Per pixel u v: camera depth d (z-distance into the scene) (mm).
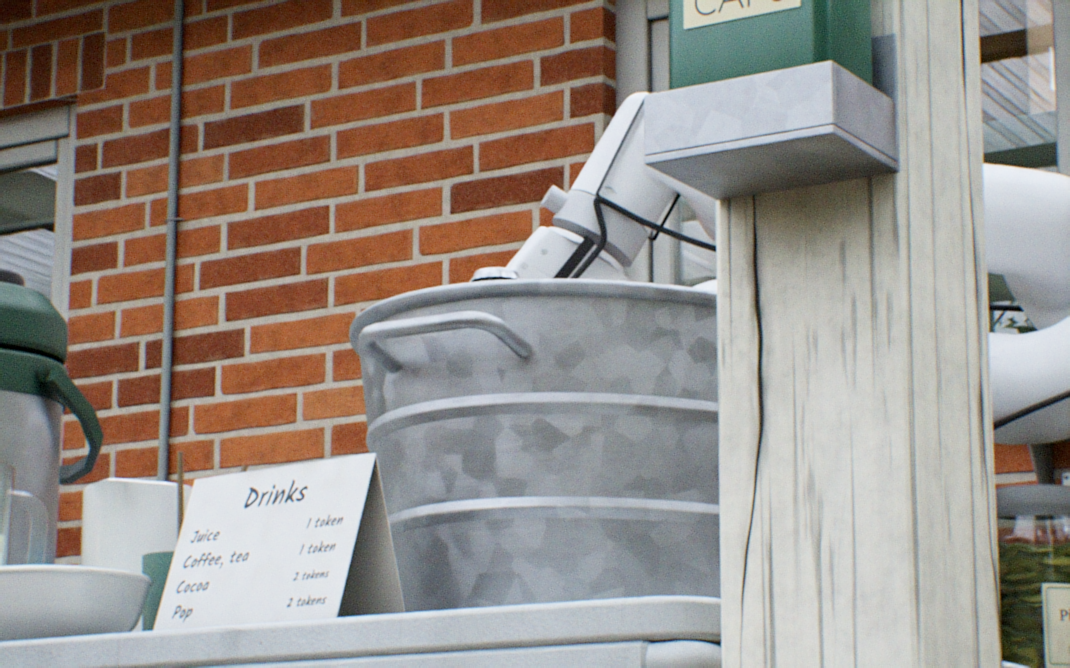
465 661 1344
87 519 1821
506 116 4306
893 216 1110
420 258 4347
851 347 1109
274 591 1460
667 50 4229
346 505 1456
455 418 1484
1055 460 3679
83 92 4832
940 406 1115
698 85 1095
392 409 1525
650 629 1290
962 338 1146
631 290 1473
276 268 4506
